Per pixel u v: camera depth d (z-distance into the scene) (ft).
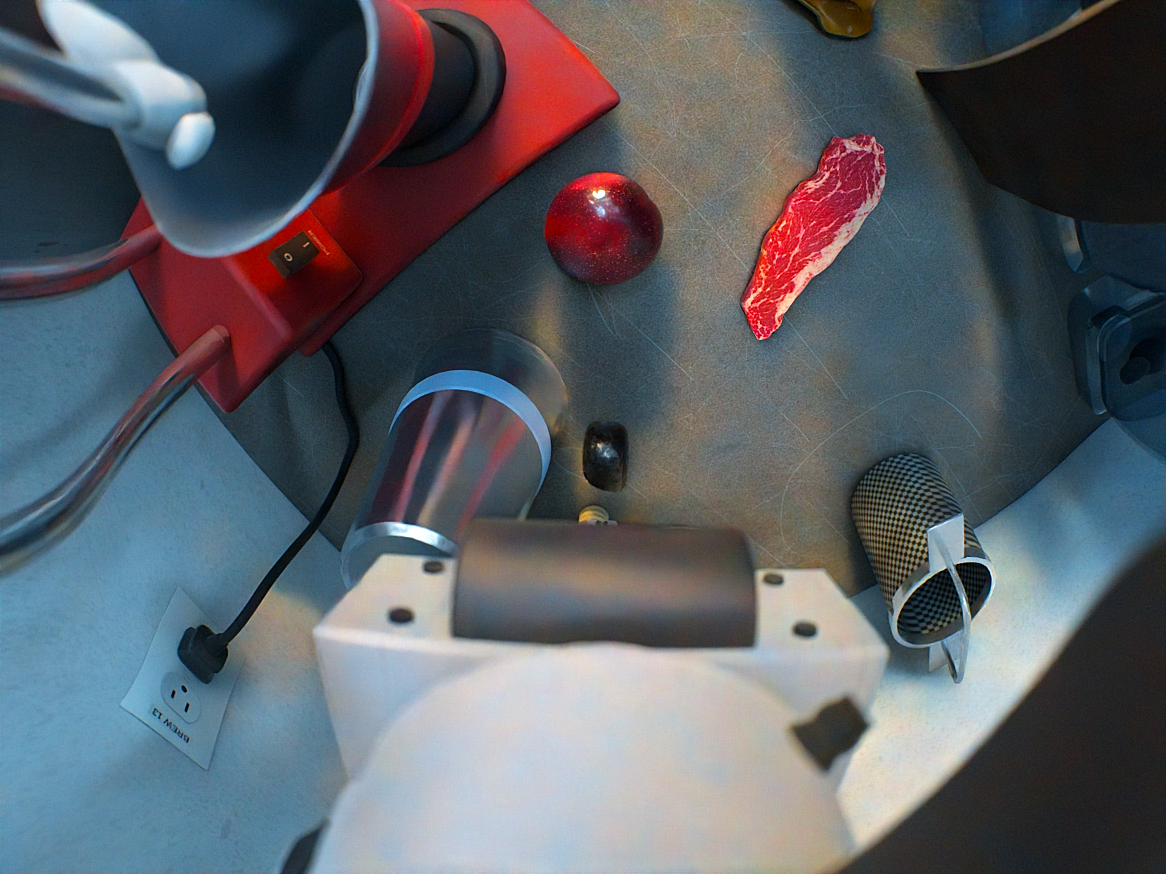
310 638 1.320
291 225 0.879
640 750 0.209
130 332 1.090
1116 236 0.890
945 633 1.085
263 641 1.184
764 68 0.869
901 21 0.736
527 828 0.166
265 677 1.133
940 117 0.845
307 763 1.091
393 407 1.290
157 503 1.053
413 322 1.182
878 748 1.126
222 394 0.836
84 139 0.710
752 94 0.902
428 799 0.190
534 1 0.816
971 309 1.072
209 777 0.792
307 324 0.831
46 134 0.673
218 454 1.304
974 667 1.094
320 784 1.082
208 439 1.289
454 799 0.187
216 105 0.476
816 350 1.163
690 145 0.969
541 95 0.849
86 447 0.858
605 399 1.252
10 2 0.561
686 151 0.976
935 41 0.745
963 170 0.903
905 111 0.862
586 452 1.247
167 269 0.714
